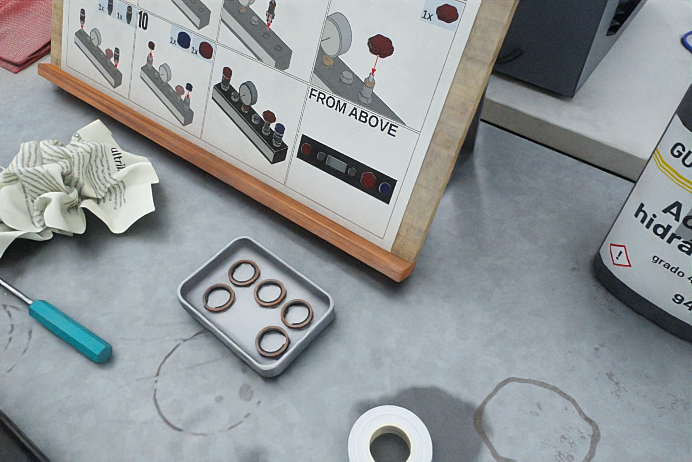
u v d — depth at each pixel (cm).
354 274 43.5
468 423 35.9
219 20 45.7
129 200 48.1
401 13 37.1
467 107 36.3
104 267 44.8
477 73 35.5
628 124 54.9
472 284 42.6
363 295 42.3
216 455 35.2
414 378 38.0
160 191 49.9
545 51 54.9
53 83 60.6
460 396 37.1
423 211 39.9
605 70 60.5
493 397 37.0
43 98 59.0
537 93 58.4
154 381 38.5
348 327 40.6
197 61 48.1
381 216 41.9
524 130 58.4
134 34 51.5
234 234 46.5
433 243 45.2
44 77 58.4
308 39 41.5
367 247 42.0
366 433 34.4
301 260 44.6
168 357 39.6
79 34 55.7
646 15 66.9
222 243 45.9
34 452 33.8
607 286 41.6
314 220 43.7
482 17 34.5
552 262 43.6
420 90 37.7
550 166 50.3
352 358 39.0
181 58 49.0
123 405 37.5
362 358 39.0
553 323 40.3
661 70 60.1
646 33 64.6
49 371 39.2
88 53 55.7
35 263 45.3
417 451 33.6
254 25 43.9
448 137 37.5
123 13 51.5
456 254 44.4
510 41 56.5
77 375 39.0
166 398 37.7
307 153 44.2
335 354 39.3
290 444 35.5
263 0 42.8
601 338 39.4
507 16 33.7
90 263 45.1
